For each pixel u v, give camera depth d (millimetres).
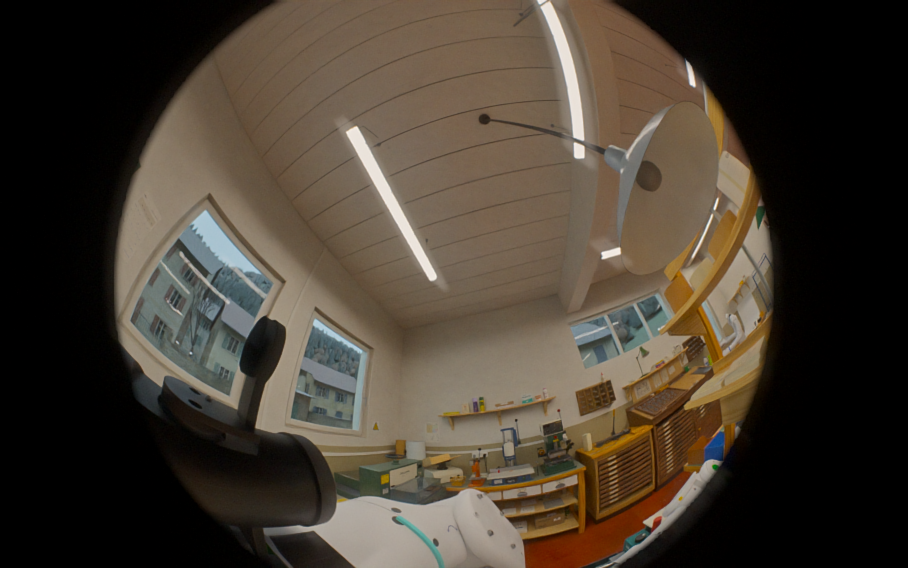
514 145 1286
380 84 871
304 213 1633
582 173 1244
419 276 2450
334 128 1081
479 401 2177
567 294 2428
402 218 1375
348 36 462
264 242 1185
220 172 653
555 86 824
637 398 1400
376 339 2577
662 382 1287
